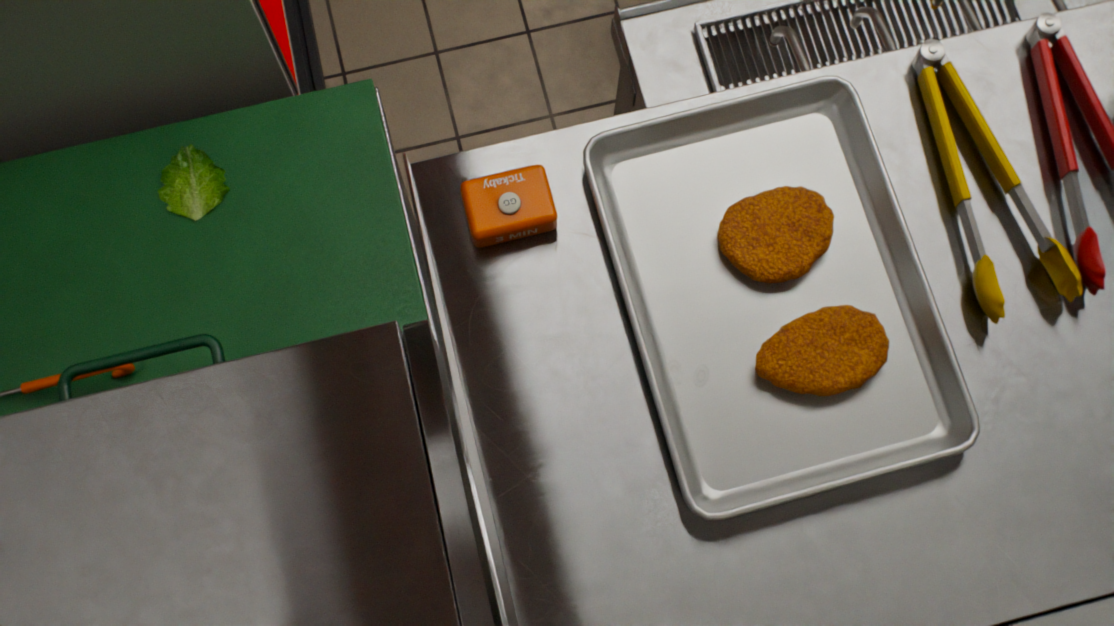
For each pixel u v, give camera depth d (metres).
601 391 0.943
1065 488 0.923
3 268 1.487
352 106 1.547
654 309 0.960
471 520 1.172
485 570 1.211
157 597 1.152
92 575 1.168
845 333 0.937
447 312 0.961
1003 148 1.000
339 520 1.180
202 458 1.223
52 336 1.463
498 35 2.586
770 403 0.940
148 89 1.559
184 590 1.154
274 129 1.538
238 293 1.479
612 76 2.560
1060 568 0.907
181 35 1.455
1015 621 0.906
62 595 1.159
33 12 1.343
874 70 1.019
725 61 1.622
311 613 1.135
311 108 1.546
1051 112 0.989
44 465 1.230
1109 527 0.915
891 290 0.965
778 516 0.917
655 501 0.920
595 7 2.605
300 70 2.316
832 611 0.898
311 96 1.551
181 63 1.516
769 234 0.958
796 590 0.902
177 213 1.504
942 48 0.997
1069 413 0.939
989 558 0.909
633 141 0.989
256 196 1.513
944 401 0.936
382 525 1.175
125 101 1.575
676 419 0.932
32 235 1.499
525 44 2.581
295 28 2.341
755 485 0.921
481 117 2.534
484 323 0.958
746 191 0.988
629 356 0.951
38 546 1.186
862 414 0.937
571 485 0.923
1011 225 0.981
